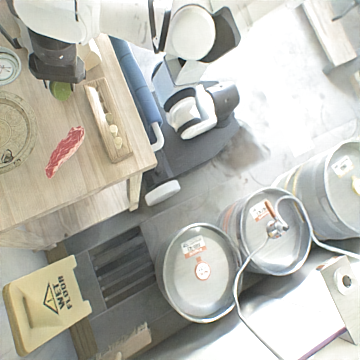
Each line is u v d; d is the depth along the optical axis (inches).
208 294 47.49
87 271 57.77
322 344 28.44
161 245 61.51
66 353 49.01
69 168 27.48
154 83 42.44
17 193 26.15
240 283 47.17
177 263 47.74
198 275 46.67
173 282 47.12
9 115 27.49
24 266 43.99
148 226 61.88
